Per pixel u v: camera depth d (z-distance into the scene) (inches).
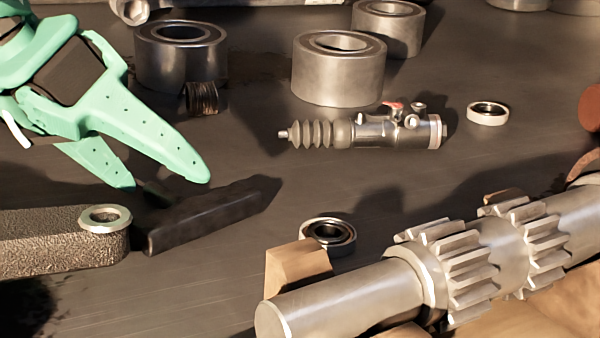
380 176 18.82
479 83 25.42
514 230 11.92
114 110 13.88
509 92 24.80
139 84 23.24
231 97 22.86
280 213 16.85
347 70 22.14
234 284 14.34
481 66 27.02
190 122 20.98
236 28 29.21
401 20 26.49
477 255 11.13
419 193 18.15
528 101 24.16
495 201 13.74
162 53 22.21
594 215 12.76
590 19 33.39
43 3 29.82
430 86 24.88
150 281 14.26
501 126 22.20
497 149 20.73
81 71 14.05
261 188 17.83
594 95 21.68
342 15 31.91
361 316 10.37
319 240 15.37
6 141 19.09
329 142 19.62
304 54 22.40
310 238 11.75
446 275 10.96
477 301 11.15
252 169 18.69
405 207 17.48
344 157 19.66
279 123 21.36
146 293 13.92
